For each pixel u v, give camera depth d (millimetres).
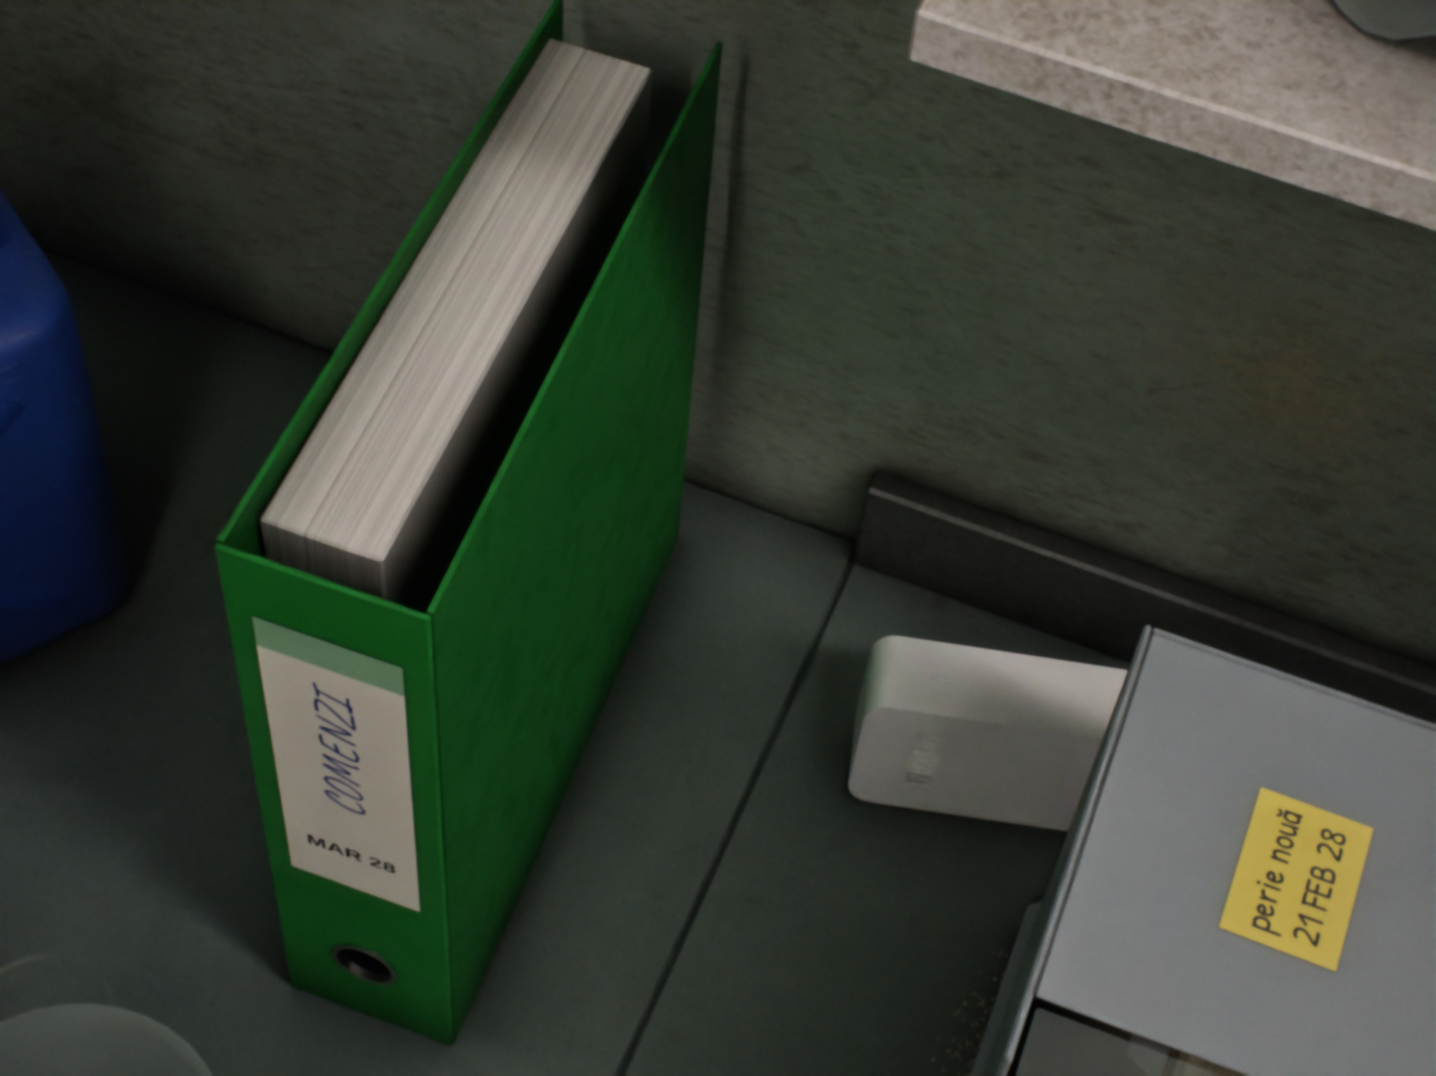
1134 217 955
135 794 1070
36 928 1028
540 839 1061
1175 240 956
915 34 641
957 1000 1039
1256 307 966
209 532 1156
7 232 973
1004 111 939
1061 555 1109
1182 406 1026
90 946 1025
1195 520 1078
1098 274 986
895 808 1093
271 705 832
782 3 940
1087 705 1036
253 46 1077
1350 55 637
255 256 1194
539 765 1005
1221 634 1106
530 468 824
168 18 1084
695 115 910
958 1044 1027
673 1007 1028
